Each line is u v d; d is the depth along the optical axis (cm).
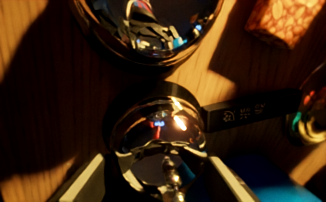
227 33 9.6
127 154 6.7
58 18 7.2
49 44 7.5
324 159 20.4
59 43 7.6
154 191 7.6
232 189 5.9
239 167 13.5
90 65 8.4
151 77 9.5
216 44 9.7
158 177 7.1
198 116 8.8
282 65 11.8
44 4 6.9
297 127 14.4
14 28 6.9
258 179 12.1
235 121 11.8
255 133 14.5
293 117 14.2
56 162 10.4
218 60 10.2
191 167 7.4
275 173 12.9
